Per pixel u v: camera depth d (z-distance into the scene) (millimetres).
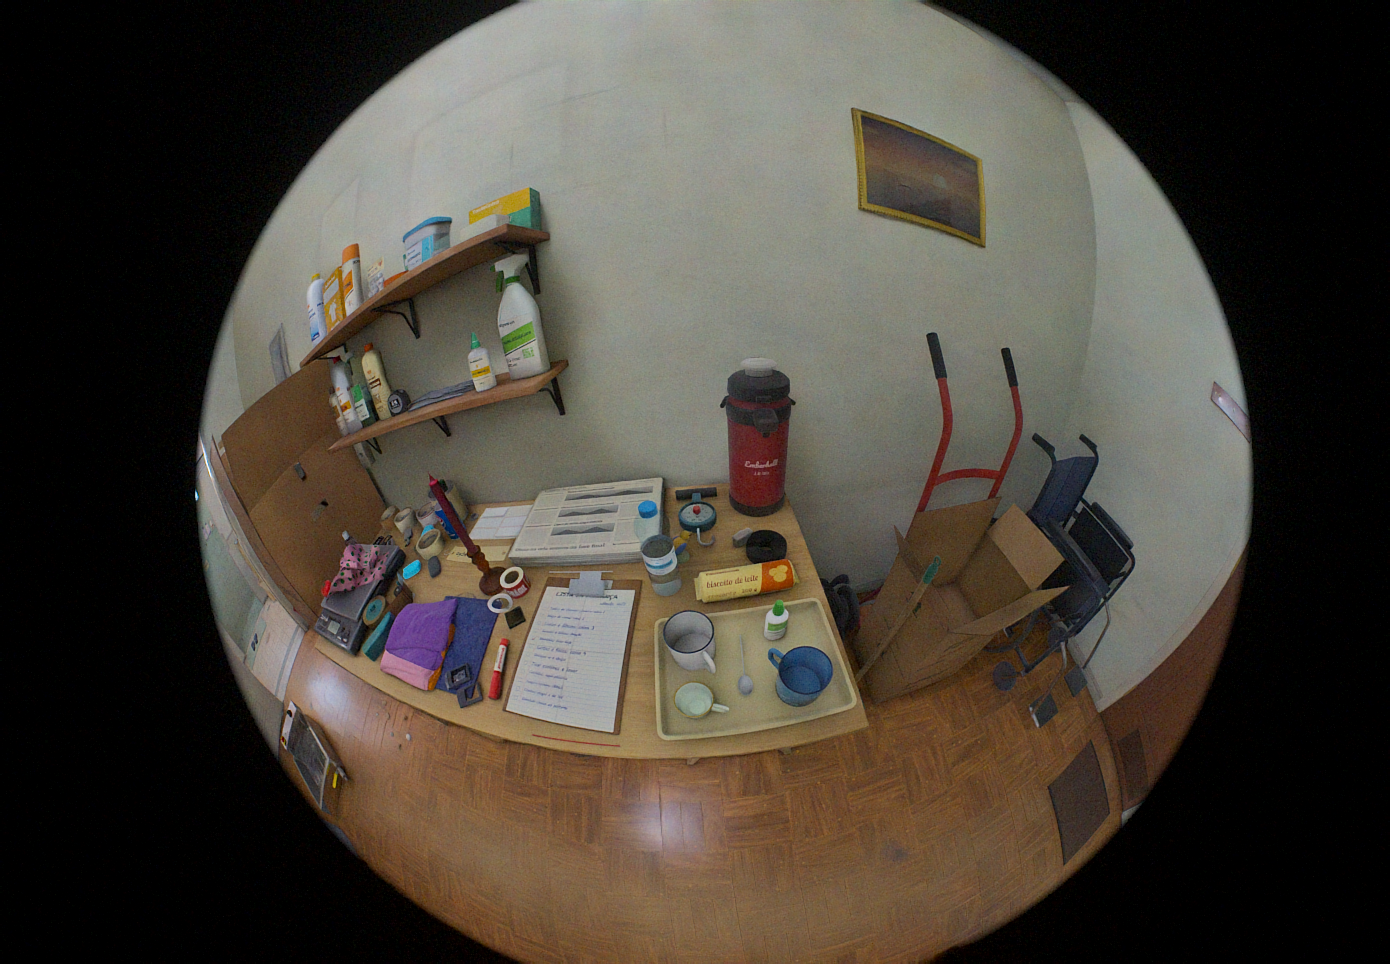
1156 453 436
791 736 388
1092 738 400
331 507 546
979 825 400
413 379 648
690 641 531
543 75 209
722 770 820
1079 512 931
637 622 573
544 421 806
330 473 548
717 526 792
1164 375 316
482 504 891
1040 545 688
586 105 324
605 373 755
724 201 540
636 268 616
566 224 523
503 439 817
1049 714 586
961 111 277
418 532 768
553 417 803
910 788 651
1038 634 1006
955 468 1051
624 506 803
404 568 615
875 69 246
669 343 732
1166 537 368
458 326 604
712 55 257
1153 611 368
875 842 503
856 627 1276
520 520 823
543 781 706
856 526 1161
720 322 714
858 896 315
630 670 490
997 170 394
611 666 489
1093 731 426
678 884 429
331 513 544
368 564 549
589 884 372
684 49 234
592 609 589
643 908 318
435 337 601
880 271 650
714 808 696
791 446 933
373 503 782
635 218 544
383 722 625
